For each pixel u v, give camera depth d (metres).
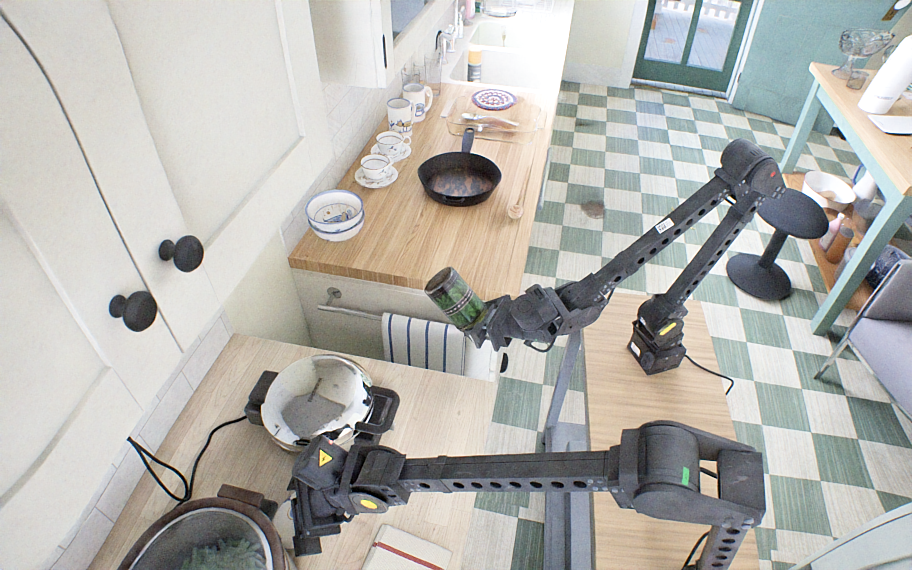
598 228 2.993
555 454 0.598
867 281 2.385
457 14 2.429
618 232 2.970
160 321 0.475
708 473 0.612
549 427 1.916
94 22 0.337
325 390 0.965
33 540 0.359
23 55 0.298
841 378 2.252
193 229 0.513
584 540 1.523
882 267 2.345
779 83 3.884
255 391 0.982
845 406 2.143
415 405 1.069
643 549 0.955
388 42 0.974
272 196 0.638
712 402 1.190
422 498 0.934
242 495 0.743
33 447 0.354
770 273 2.622
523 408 2.129
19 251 0.322
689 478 0.496
